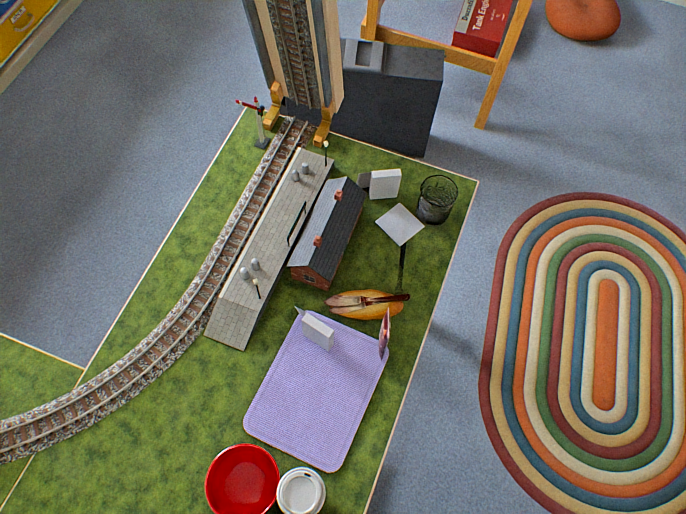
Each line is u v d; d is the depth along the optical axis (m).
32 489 1.058
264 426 1.116
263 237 1.272
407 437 1.943
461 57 2.263
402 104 2.163
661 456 1.935
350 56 2.054
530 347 2.092
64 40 2.712
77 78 2.610
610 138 2.541
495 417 1.978
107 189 2.350
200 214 1.329
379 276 1.271
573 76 2.700
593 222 2.336
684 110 2.625
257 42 1.210
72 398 1.130
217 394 1.145
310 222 1.241
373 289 1.257
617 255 2.272
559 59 2.746
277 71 1.347
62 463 1.080
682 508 1.864
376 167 1.402
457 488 1.875
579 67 2.727
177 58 2.681
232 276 1.227
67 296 2.136
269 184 1.367
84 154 2.424
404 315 1.231
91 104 2.545
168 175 2.389
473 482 1.885
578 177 2.442
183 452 1.094
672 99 2.653
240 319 1.194
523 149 2.500
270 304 1.234
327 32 1.135
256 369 1.170
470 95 2.630
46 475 1.070
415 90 2.090
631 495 1.876
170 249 1.286
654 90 2.674
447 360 2.067
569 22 2.727
